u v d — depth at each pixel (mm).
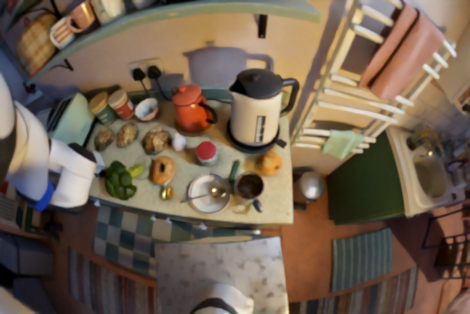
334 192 1265
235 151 553
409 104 416
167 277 384
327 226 1275
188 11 201
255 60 494
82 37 215
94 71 463
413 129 652
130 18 199
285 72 528
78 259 967
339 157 785
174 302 349
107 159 527
